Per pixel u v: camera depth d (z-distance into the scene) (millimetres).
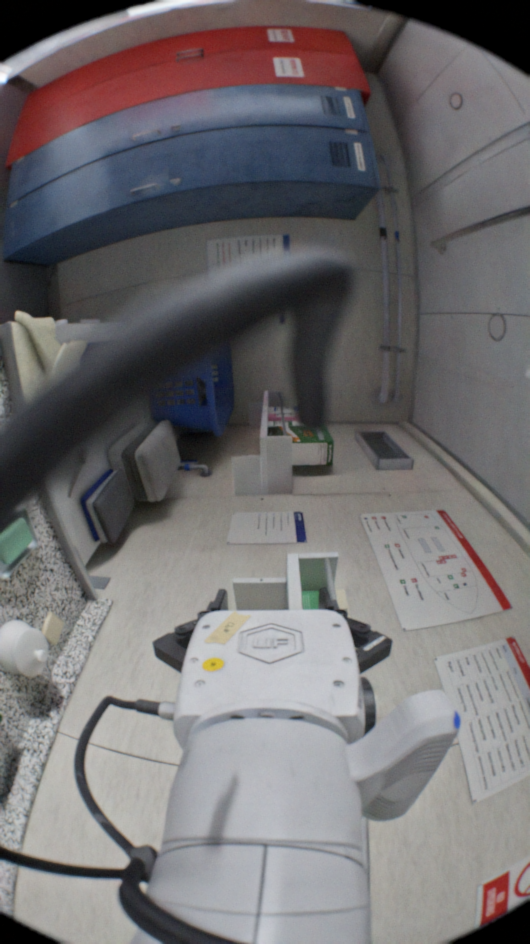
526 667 364
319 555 485
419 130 594
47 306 1392
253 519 908
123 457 846
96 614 582
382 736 82
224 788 63
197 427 1187
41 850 120
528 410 703
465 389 1074
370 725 281
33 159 575
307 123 596
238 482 1018
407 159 849
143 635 556
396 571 671
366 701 300
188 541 835
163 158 705
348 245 1236
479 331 890
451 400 1204
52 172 657
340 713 105
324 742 85
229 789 62
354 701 112
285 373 1611
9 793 190
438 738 68
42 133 477
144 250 1282
